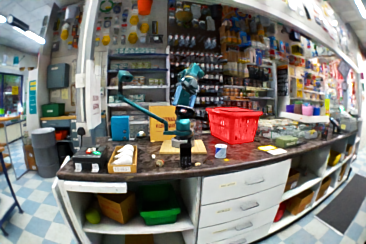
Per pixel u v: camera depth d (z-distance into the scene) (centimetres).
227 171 78.8
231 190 81.4
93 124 95.2
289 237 94.9
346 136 110.7
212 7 251.2
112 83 278.3
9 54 331.4
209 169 77.0
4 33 215.1
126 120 125.2
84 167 71.1
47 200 145.9
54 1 212.2
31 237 74.5
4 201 83.9
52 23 231.8
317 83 374.6
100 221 81.0
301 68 374.9
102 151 80.7
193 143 106.4
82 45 90.9
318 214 106.7
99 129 258.4
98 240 90.2
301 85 337.9
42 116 243.1
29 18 227.4
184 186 104.5
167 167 79.1
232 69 305.5
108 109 279.1
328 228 76.8
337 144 133.0
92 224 76.6
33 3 178.2
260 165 82.9
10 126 330.8
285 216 114.7
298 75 333.2
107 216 86.6
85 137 98.8
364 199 67.8
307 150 91.4
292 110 157.5
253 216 88.9
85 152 77.3
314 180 108.1
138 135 133.7
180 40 288.6
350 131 114.3
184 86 77.1
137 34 288.7
